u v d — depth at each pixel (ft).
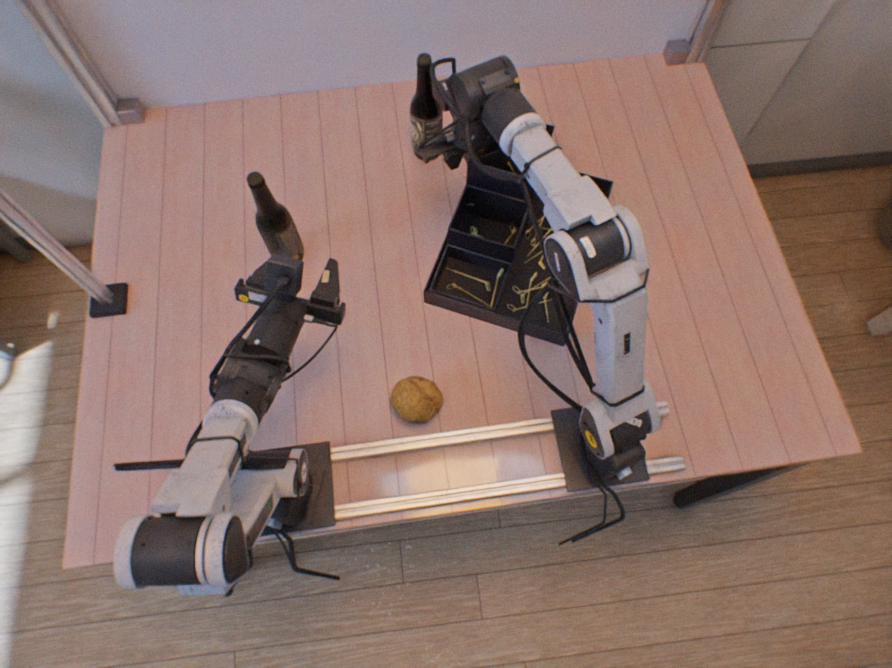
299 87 4.228
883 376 5.942
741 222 3.844
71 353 6.056
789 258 6.455
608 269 2.360
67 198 5.835
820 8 4.642
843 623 5.100
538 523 5.417
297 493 2.643
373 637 5.068
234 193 3.938
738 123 5.748
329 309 2.762
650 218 3.857
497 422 3.348
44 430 5.755
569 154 4.053
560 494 3.197
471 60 4.223
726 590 5.201
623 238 2.249
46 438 5.725
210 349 3.519
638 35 4.227
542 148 2.373
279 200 3.917
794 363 3.477
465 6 3.830
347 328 3.568
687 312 3.603
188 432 3.330
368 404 3.389
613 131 4.127
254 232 3.824
